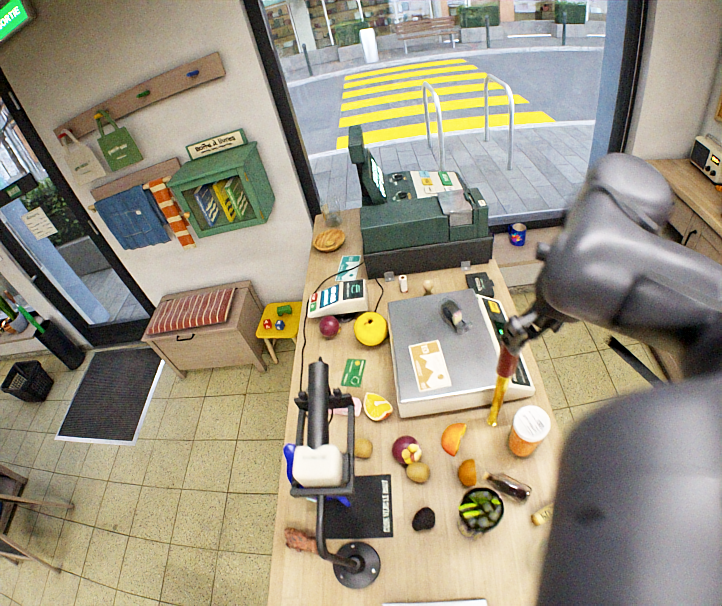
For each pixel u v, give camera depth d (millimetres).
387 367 917
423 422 792
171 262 2019
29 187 1604
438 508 652
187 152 1487
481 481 668
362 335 920
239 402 2045
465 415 779
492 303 904
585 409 1555
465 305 874
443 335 827
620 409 107
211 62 1202
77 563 1445
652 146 1386
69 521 1632
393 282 1130
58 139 1366
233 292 1997
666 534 66
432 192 1153
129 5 1022
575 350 1792
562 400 1622
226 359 2090
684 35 976
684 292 153
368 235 1036
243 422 1944
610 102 1487
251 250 1960
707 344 162
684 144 1344
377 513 670
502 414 758
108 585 1356
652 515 73
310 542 628
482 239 1028
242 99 1360
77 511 1676
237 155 1391
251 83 1311
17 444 2117
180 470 1792
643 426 95
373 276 1145
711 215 1050
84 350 2720
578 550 84
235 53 1215
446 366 768
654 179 208
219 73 1237
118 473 1831
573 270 197
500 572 538
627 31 1094
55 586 1348
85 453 1968
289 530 652
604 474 95
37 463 1964
